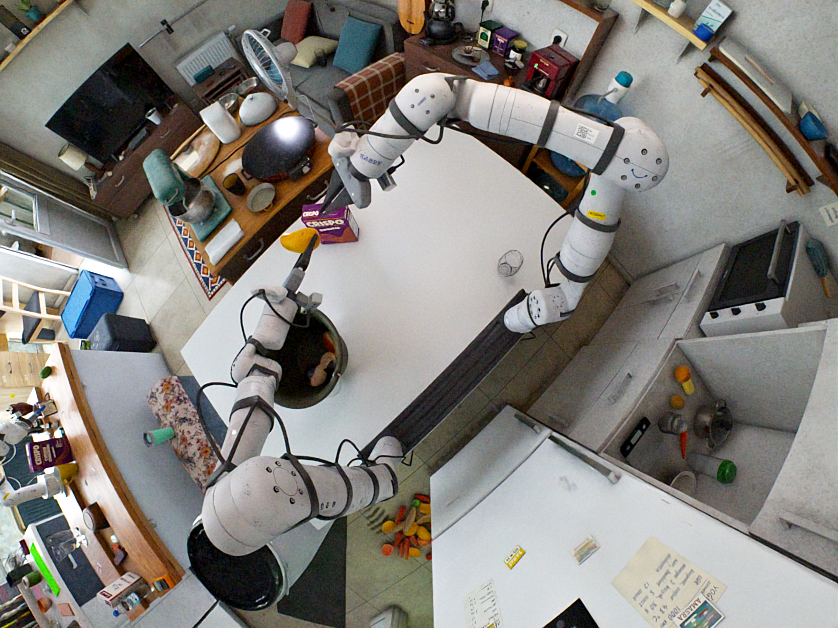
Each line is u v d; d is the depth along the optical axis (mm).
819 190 448
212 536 178
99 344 1244
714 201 858
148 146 1522
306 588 1392
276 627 1310
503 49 1030
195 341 970
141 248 1833
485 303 994
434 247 1028
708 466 724
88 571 731
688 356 816
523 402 1636
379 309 991
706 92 536
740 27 364
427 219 1048
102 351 1150
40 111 802
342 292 1001
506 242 1032
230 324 982
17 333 1377
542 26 867
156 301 1748
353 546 1471
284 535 742
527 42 991
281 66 1015
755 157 592
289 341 900
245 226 977
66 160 1097
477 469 1134
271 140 931
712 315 772
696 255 1104
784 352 438
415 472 1567
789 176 475
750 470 559
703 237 1023
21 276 1253
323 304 994
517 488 793
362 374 954
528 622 342
